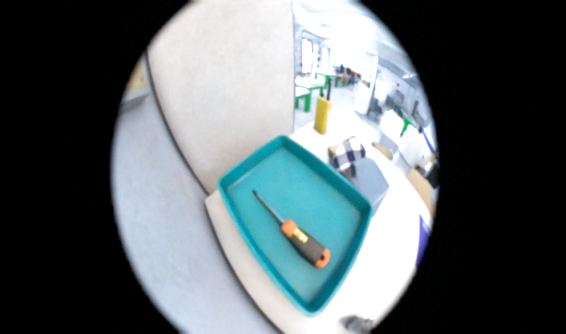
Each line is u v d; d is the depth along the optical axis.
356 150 0.250
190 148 0.232
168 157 0.140
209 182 0.327
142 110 0.060
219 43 0.145
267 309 0.113
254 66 0.241
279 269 0.156
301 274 0.147
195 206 0.189
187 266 0.068
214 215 0.225
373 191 0.213
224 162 0.339
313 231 0.191
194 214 0.164
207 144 0.267
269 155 0.317
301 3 1.400
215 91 0.212
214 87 0.204
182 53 0.101
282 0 0.124
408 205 0.158
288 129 0.491
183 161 0.229
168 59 0.083
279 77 0.314
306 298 0.118
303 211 0.218
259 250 0.170
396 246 0.115
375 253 0.133
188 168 0.254
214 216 0.223
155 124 0.105
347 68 6.729
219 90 0.218
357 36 2.442
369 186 0.221
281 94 0.361
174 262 0.053
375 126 2.312
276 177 0.275
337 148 0.296
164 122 0.153
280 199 0.239
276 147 0.324
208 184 0.327
